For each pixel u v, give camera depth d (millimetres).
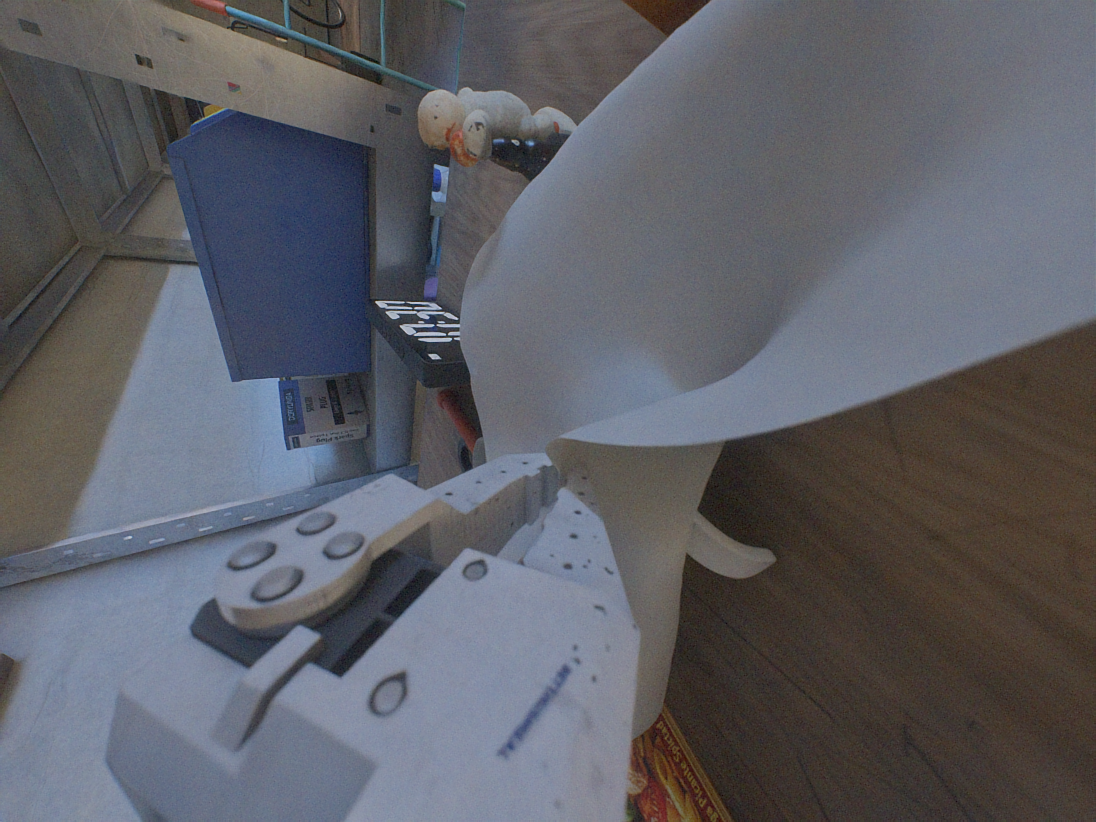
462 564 60
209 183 249
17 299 569
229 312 299
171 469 448
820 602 100
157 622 328
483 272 157
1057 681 69
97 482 412
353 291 341
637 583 107
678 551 102
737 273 98
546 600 54
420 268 337
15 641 295
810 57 58
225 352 314
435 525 74
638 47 125
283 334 332
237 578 52
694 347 117
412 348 191
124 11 177
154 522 385
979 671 77
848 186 54
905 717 88
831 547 96
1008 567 72
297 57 216
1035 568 69
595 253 118
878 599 89
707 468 104
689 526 102
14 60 616
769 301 91
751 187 82
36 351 539
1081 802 68
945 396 76
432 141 135
